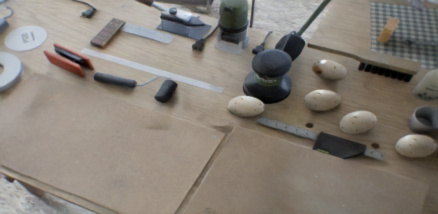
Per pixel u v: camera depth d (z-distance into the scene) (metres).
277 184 0.913
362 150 0.982
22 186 1.844
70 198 0.936
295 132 1.024
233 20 1.083
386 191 0.900
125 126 1.047
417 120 0.986
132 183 0.952
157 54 1.204
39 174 0.968
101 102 1.094
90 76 1.156
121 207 0.917
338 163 0.943
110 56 1.200
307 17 2.497
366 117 0.994
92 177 0.962
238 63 1.180
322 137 1.005
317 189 0.905
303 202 0.887
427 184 0.947
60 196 0.940
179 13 1.224
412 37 1.315
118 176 0.963
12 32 1.265
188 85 1.133
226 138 1.028
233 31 1.118
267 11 2.534
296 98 1.101
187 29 1.218
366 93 1.109
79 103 1.093
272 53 1.006
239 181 0.918
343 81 1.135
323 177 0.922
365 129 0.999
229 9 1.047
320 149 0.991
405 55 1.268
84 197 0.932
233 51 1.209
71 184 0.952
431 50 1.280
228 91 1.118
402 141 0.966
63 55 1.147
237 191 0.904
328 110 1.076
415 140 0.954
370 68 1.139
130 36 1.250
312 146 1.012
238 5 1.047
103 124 1.052
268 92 1.056
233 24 1.098
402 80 1.135
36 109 1.083
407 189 0.902
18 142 1.022
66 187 0.948
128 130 1.040
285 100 1.098
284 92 1.068
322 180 0.918
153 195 0.934
